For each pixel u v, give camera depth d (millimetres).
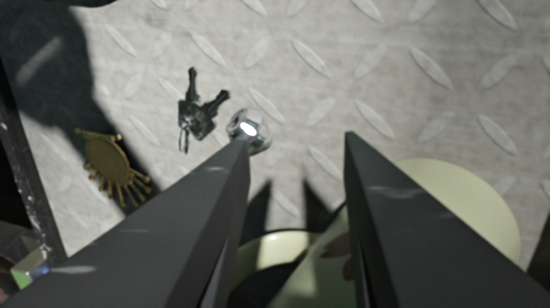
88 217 565
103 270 90
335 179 388
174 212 102
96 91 496
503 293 71
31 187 583
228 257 113
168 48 435
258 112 397
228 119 425
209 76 422
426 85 328
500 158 313
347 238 311
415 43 325
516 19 285
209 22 406
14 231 1646
